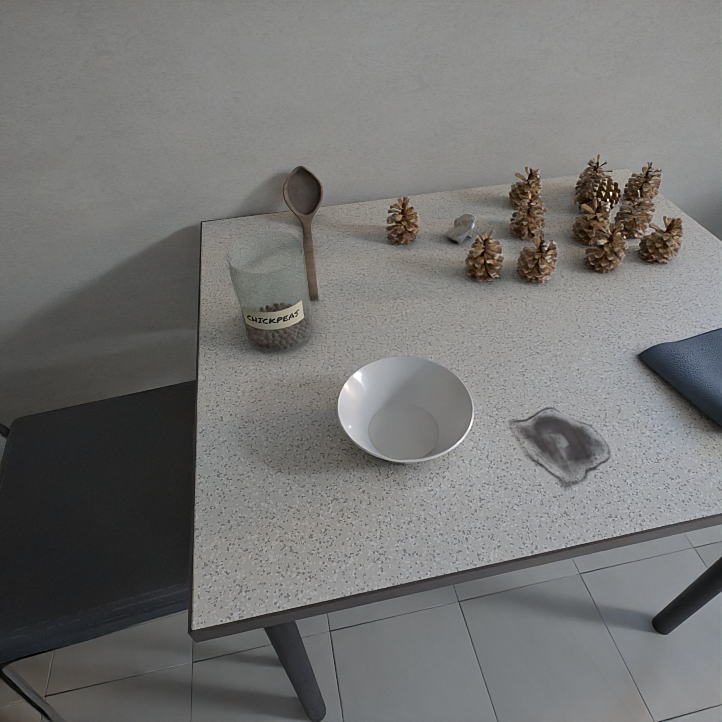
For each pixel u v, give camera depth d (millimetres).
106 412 993
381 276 849
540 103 981
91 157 887
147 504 852
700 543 1278
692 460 587
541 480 574
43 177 894
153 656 1131
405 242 910
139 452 925
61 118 836
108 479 887
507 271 849
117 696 1079
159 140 890
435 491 568
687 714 1033
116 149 886
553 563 1251
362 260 882
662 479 571
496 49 897
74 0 736
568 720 1030
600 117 1027
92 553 795
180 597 753
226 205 997
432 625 1161
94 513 842
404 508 554
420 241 919
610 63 955
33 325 1097
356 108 919
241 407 659
